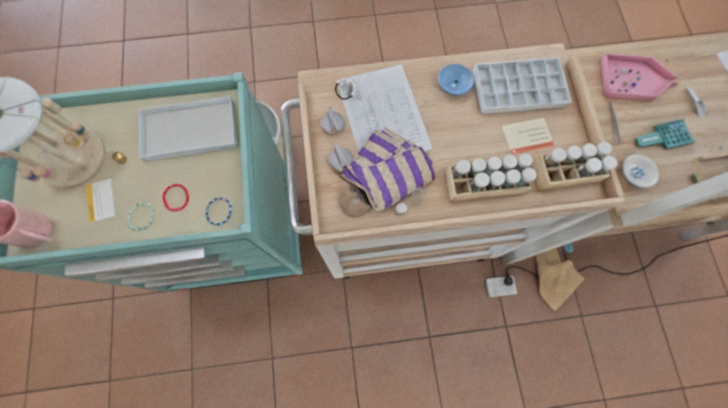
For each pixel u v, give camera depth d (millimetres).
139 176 872
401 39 2000
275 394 1542
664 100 1005
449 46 1991
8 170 854
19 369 1558
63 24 2009
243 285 1655
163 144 890
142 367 1564
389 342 1599
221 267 1046
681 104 1002
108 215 846
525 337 1606
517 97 926
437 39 2002
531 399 1542
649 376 1569
